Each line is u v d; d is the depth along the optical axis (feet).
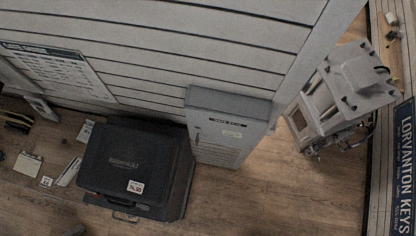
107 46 2.414
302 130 6.911
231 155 5.727
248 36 1.882
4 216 6.881
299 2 1.475
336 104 5.002
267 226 6.893
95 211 6.982
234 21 1.762
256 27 1.771
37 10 2.038
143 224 6.899
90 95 3.800
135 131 3.635
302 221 6.924
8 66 3.215
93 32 2.226
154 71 2.718
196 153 6.295
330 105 5.544
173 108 3.663
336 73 5.133
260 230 6.864
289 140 7.583
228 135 3.356
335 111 5.598
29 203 7.008
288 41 1.833
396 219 5.452
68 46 2.550
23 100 4.825
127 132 3.622
